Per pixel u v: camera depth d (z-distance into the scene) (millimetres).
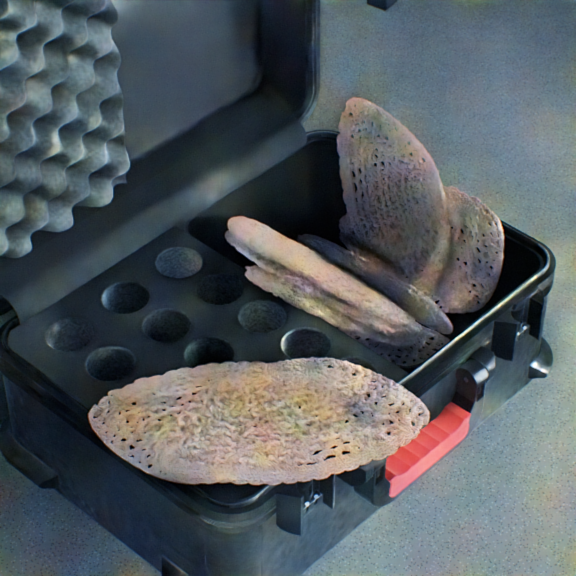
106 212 1860
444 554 1759
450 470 1845
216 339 1750
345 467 1580
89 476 1732
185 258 1864
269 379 1666
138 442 1619
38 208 1805
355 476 1658
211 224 1932
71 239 1826
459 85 2379
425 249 1952
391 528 1785
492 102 2350
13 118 1736
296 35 1958
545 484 1831
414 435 1615
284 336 1751
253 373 1689
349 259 1877
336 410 1634
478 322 1763
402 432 1618
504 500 1814
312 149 2012
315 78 1988
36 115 1735
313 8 1922
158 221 1863
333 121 2316
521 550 1763
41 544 1768
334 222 2084
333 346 1740
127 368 1753
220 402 1654
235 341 1745
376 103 2347
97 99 1799
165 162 1931
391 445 1604
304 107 2002
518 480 1835
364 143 1942
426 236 1943
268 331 1820
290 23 1955
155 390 1677
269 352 1733
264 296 1796
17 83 1700
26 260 1801
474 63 2419
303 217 2070
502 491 1823
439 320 1854
